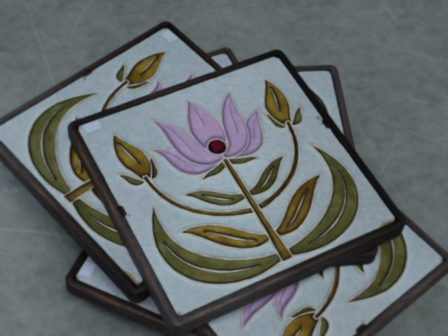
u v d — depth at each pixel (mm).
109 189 544
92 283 565
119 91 606
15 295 598
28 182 559
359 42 754
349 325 544
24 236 625
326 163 565
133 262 529
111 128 571
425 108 715
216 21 759
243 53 739
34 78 711
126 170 553
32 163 567
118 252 534
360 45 752
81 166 568
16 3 758
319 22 765
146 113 580
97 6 761
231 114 583
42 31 741
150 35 638
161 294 505
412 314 606
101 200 551
